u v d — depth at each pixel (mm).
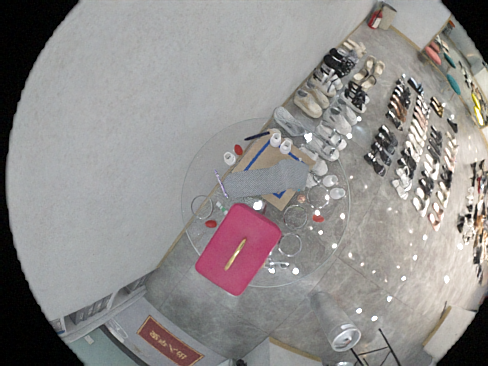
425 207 1025
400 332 899
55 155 150
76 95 141
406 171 1116
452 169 1091
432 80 1303
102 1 66
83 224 274
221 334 966
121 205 387
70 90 126
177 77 306
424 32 1048
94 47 118
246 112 742
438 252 1012
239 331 971
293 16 447
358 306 982
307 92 1173
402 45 1384
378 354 868
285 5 369
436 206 1050
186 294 1018
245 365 803
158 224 671
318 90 1111
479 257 886
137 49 186
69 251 244
